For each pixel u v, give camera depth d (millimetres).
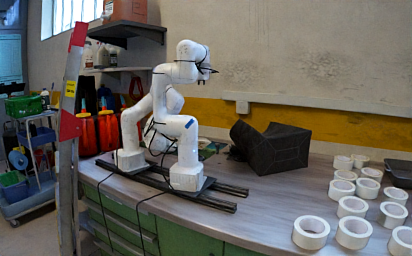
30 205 1767
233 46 1491
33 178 2183
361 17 1052
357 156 1147
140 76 1854
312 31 1218
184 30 1654
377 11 994
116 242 1081
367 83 1116
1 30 2838
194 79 829
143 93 1978
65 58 2609
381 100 1089
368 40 1062
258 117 1504
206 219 745
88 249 1565
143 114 1136
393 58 1006
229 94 1534
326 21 1162
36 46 3094
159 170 1085
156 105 861
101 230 1142
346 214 666
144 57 1903
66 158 1024
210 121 1696
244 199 867
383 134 1113
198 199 846
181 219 759
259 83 1454
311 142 1353
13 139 2350
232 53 1505
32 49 3206
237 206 821
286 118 1409
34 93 2054
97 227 1163
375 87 1095
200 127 1751
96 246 1613
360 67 1119
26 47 3330
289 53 1317
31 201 1776
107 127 1532
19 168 1786
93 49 2259
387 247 505
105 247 1194
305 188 925
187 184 860
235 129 1251
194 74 818
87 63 1888
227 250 726
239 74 1511
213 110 1665
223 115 1633
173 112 993
